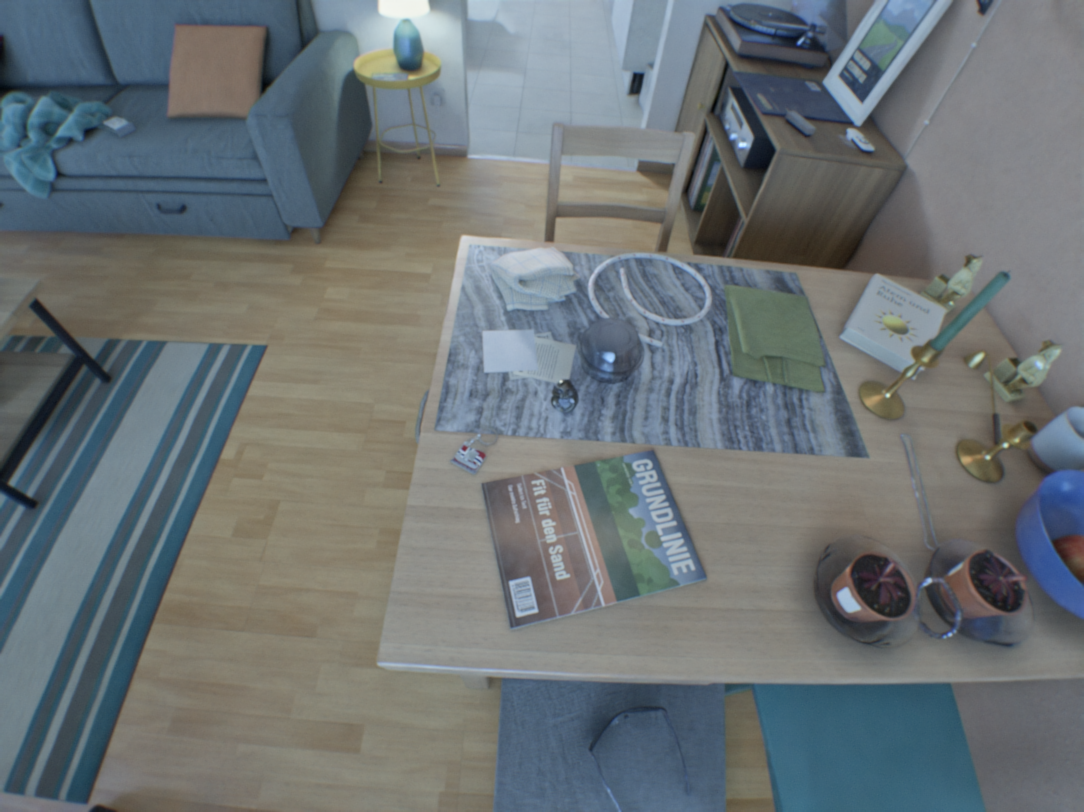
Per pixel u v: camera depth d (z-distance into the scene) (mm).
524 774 774
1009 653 637
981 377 940
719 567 686
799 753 813
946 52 1211
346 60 2106
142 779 1059
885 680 613
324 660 1243
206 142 1825
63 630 1213
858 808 768
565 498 725
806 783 787
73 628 1219
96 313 1863
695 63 2134
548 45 3758
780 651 626
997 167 1066
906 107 1365
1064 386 904
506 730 809
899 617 589
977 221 1122
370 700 1201
